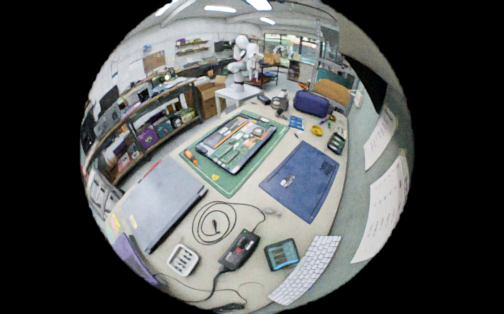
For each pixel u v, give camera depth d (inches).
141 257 5.48
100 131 21.56
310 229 11.25
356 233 5.53
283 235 11.17
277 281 6.78
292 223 12.12
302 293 3.24
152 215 10.83
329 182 15.47
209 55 144.97
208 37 120.14
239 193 15.10
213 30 115.53
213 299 4.10
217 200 14.34
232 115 27.64
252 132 22.25
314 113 27.70
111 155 56.19
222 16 97.54
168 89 46.96
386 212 2.93
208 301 3.48
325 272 4.59
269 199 14.50
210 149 19.66
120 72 52.89
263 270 8.15
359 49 2.88
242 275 7.70
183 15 54.80
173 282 4.87
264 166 18.02
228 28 129.27
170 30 69.21
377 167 7.51
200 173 16.93
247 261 9.08
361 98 17.50
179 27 74.88
